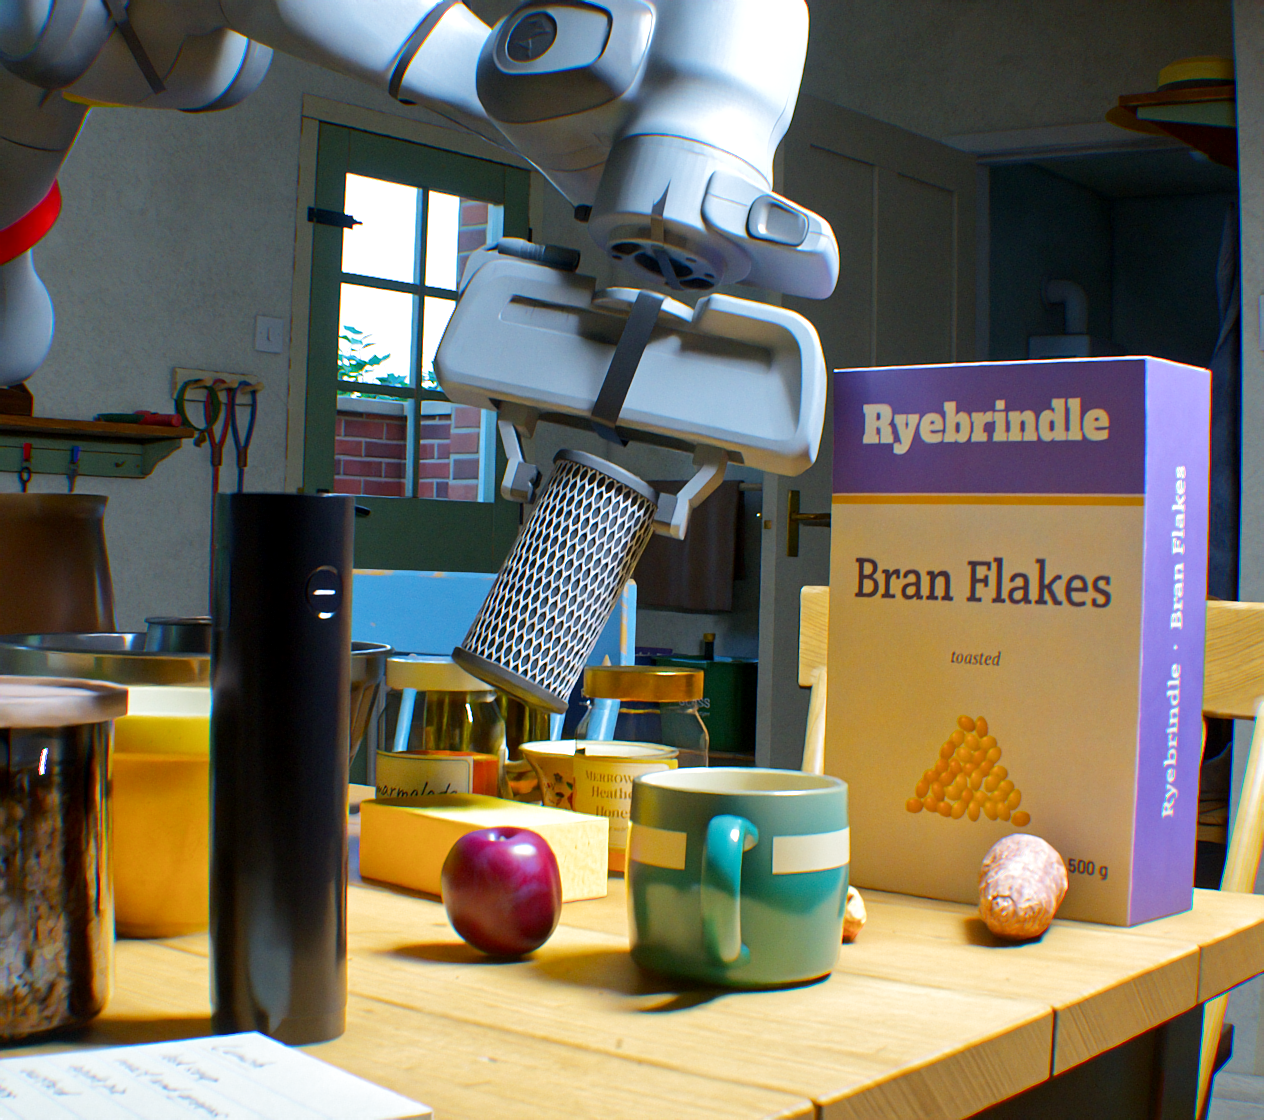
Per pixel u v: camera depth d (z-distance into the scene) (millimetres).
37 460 4193
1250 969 917
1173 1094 949
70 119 1347
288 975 645
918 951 843
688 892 758
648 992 753
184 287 4529
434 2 1181
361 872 1003
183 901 813
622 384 977
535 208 5510
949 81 5095
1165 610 912
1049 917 864
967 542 966
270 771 643
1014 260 7855
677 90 993
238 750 645
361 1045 653
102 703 636
